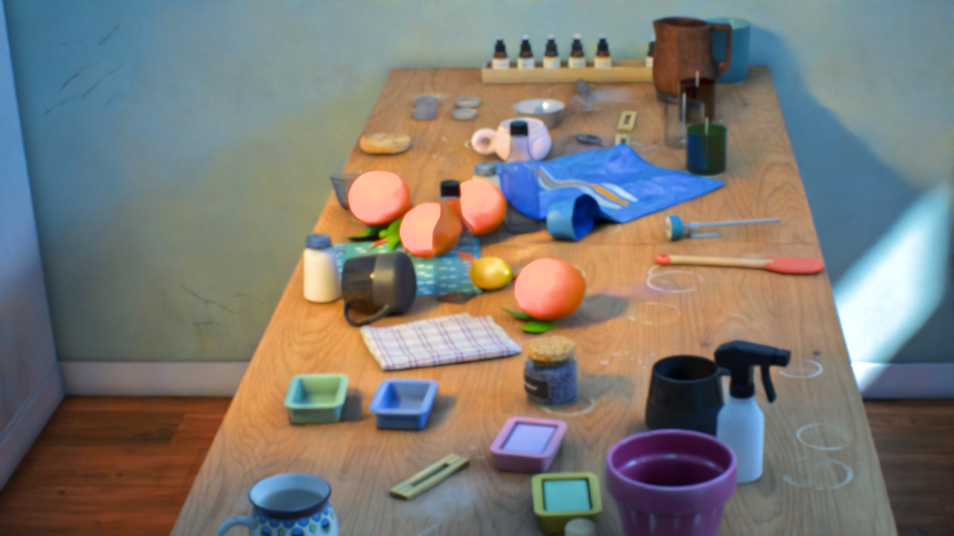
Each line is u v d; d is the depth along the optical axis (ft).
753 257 9.044
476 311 8.511
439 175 10.460
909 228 13.047
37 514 12.386
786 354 6.564
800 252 9.087
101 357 14.096
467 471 6.992
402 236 9.107
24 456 13.237
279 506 6.423
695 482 6.417
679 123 11.276
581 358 7.960
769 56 12.566
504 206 9.276
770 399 6.663
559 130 11.220
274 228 13.475
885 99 12.631
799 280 8.731
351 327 8.383
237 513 6.734
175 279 13.735
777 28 12.472
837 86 12.620
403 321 8.428
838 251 13.175
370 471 7.020
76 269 13.769
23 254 13.358
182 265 13.677
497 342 8.085
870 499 6.651
